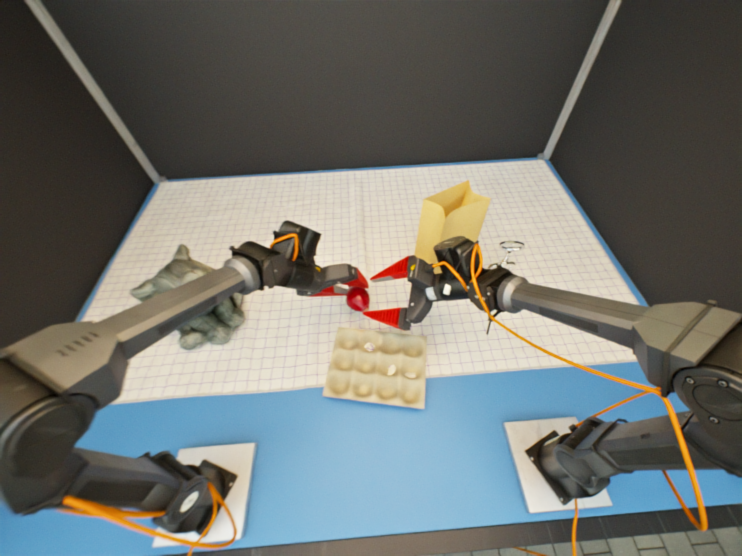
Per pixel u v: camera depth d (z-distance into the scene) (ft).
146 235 3.199
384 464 1.953
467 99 3.263
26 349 0.884
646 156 2.516
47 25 2.524
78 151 2.753
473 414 2.117
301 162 3.705
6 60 2.235
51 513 1.840
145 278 2.867
